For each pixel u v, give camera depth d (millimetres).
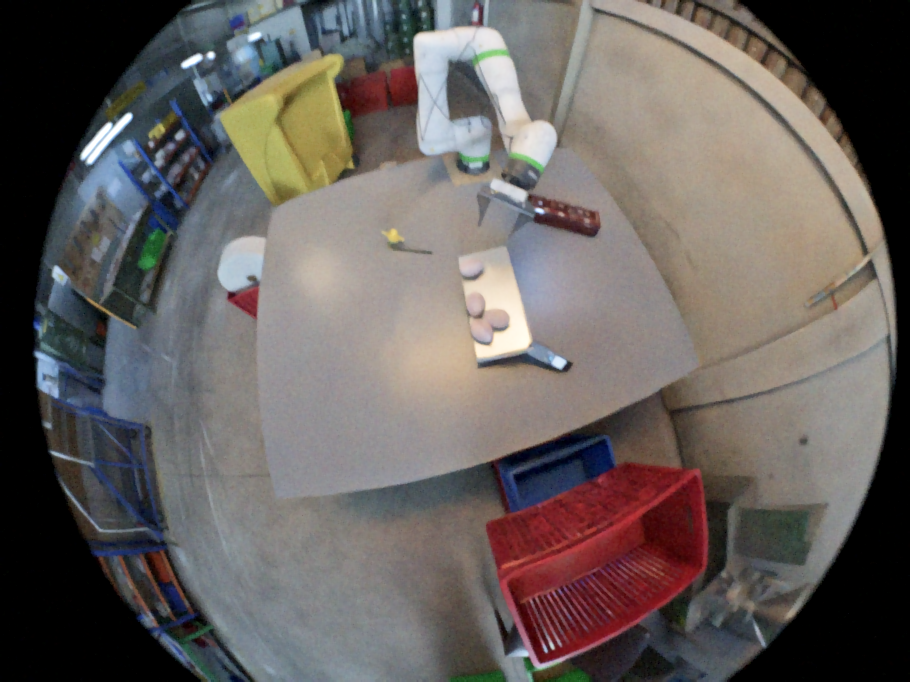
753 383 811
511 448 713
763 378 741
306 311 836
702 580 513
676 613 514
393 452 702
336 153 1878
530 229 964
